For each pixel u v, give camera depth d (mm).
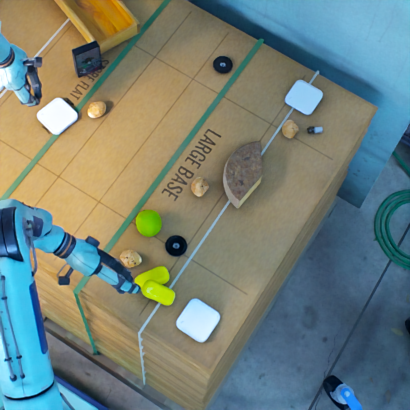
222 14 2508
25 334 1380
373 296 2901
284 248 2101
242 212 2136
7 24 2339
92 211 2110
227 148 2214
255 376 2753
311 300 2880
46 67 2286
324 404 2728
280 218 2136
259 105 2278
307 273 2922
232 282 2053
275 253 2093
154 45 2341
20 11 2361
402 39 2141
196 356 1967
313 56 2422
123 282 1816
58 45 2320
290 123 2223
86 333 2489
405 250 2984
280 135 2242
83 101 2245
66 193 2127
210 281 2050
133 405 2687
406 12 2050
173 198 2140
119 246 2074
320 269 2932
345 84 2447
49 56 2302
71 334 2655
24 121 2209
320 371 2775
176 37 2357
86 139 2198
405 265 2942
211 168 2185
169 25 2374
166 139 2214
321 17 2253
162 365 2208
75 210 2108
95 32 2334
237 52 2349
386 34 2160
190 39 2358
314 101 2279
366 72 2342
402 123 2446
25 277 1384
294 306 2867
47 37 2329
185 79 2299
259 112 2268
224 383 2619
